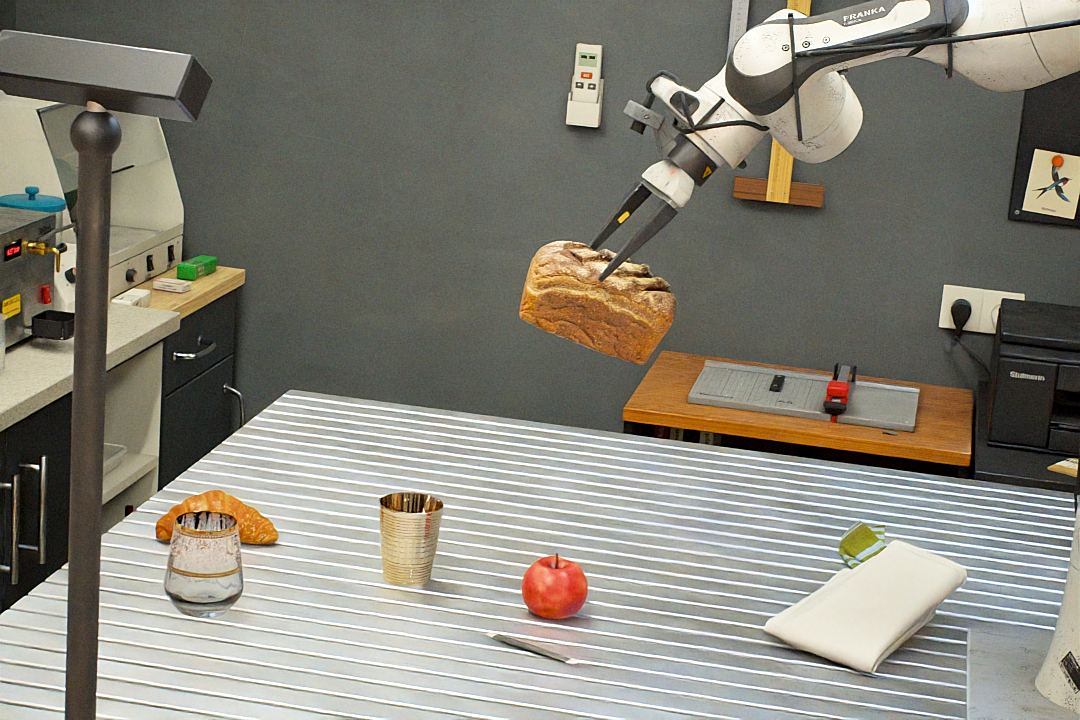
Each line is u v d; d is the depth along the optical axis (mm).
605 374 4117
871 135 3904
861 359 4005
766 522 2696
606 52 3971
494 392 4173
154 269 4041
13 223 3273
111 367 3351
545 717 2050
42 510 3108
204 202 4209
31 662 2080
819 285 3989
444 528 2574
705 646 2264
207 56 4137
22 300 3295
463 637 2234
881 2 2119
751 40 2154
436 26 4028
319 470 2758
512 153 4054
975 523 2762
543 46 3994
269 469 2746
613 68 3976
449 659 2179
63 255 3513
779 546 2608
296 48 4096
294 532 2518
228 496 2472
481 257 4115
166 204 4159
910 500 2838
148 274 4013
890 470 2969
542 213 4069
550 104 4017
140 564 2372
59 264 3288
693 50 3937
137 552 2405
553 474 2823
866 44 2102
